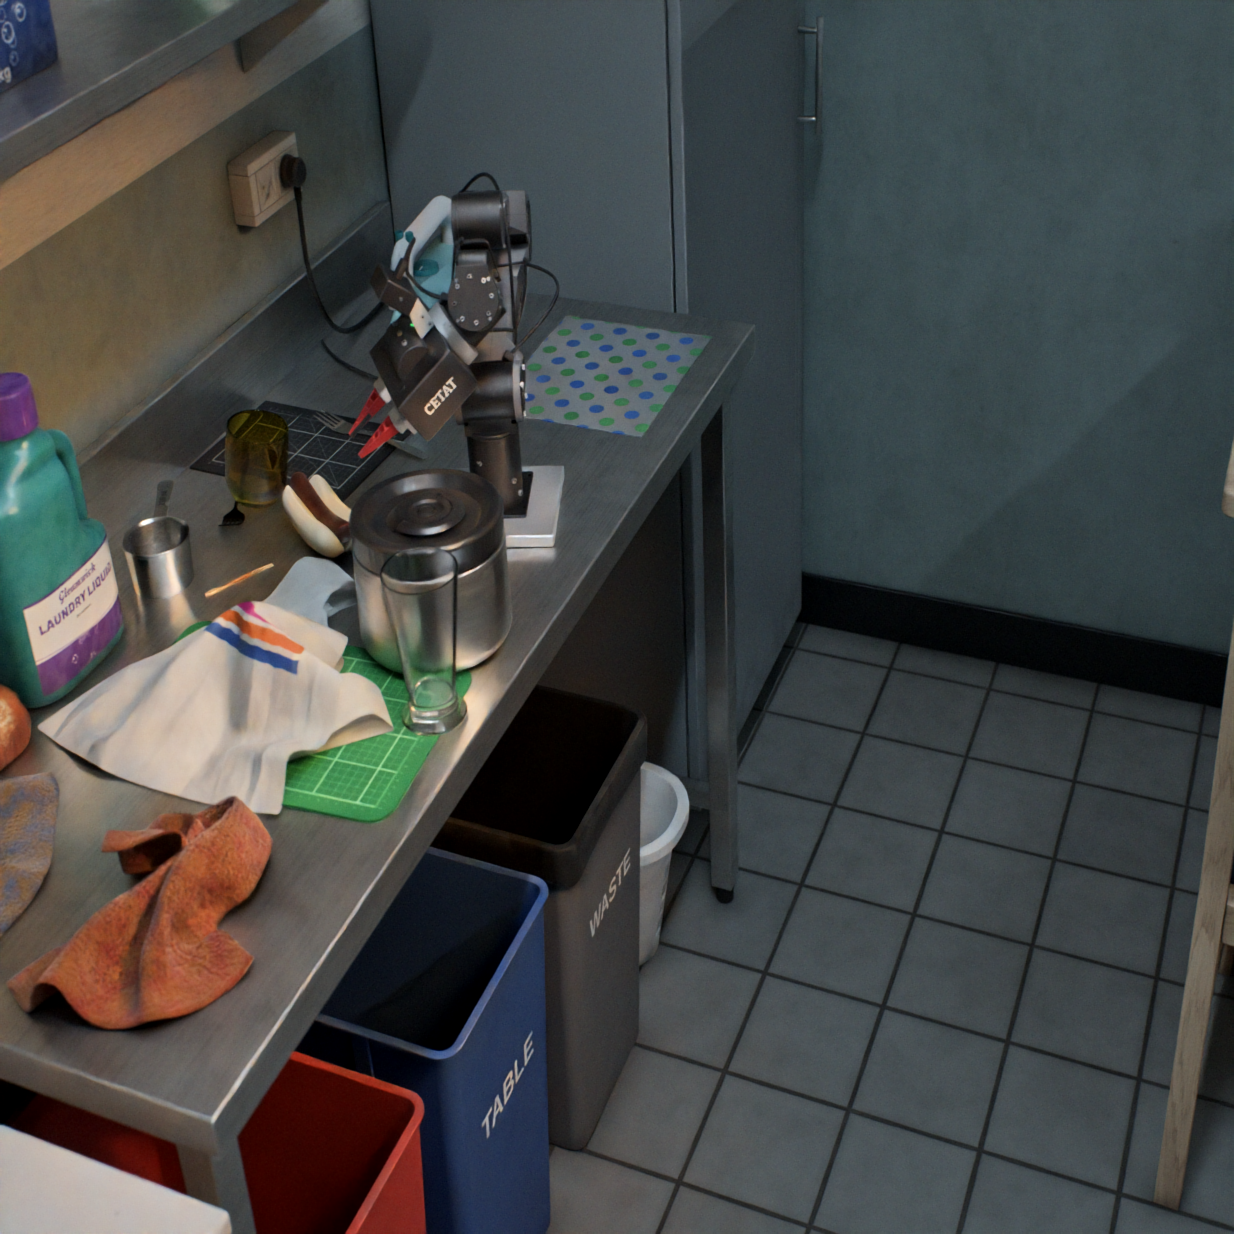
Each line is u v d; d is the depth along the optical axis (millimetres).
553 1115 2498
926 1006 2702
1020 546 3266
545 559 2014
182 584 2003
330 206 2515
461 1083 2016
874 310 3177
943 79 2940
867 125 3030
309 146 2442
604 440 2228
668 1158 2503
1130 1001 2684
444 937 2295
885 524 3364
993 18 2863
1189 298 2933
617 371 2376
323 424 2302
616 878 2445
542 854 2239
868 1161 2478
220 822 1579
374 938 2352
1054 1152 2471
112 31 1758
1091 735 3197
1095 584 3237
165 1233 1346
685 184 2462
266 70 2319
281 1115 2032
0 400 1735
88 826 1686
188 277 2220
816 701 3327
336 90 2488
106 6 1832
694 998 2744
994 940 2804
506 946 2254
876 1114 2543
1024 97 2898
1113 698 3279
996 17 2860
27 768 1764
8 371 1934
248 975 1515
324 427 2295
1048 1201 2407
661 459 2181
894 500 3332
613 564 2066
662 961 2812
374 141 2606
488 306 1891
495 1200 2192
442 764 1728
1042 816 3031
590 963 2397
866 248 3131
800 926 2855
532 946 2165
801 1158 2489
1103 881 2895
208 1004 1489
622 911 2497
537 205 2566
